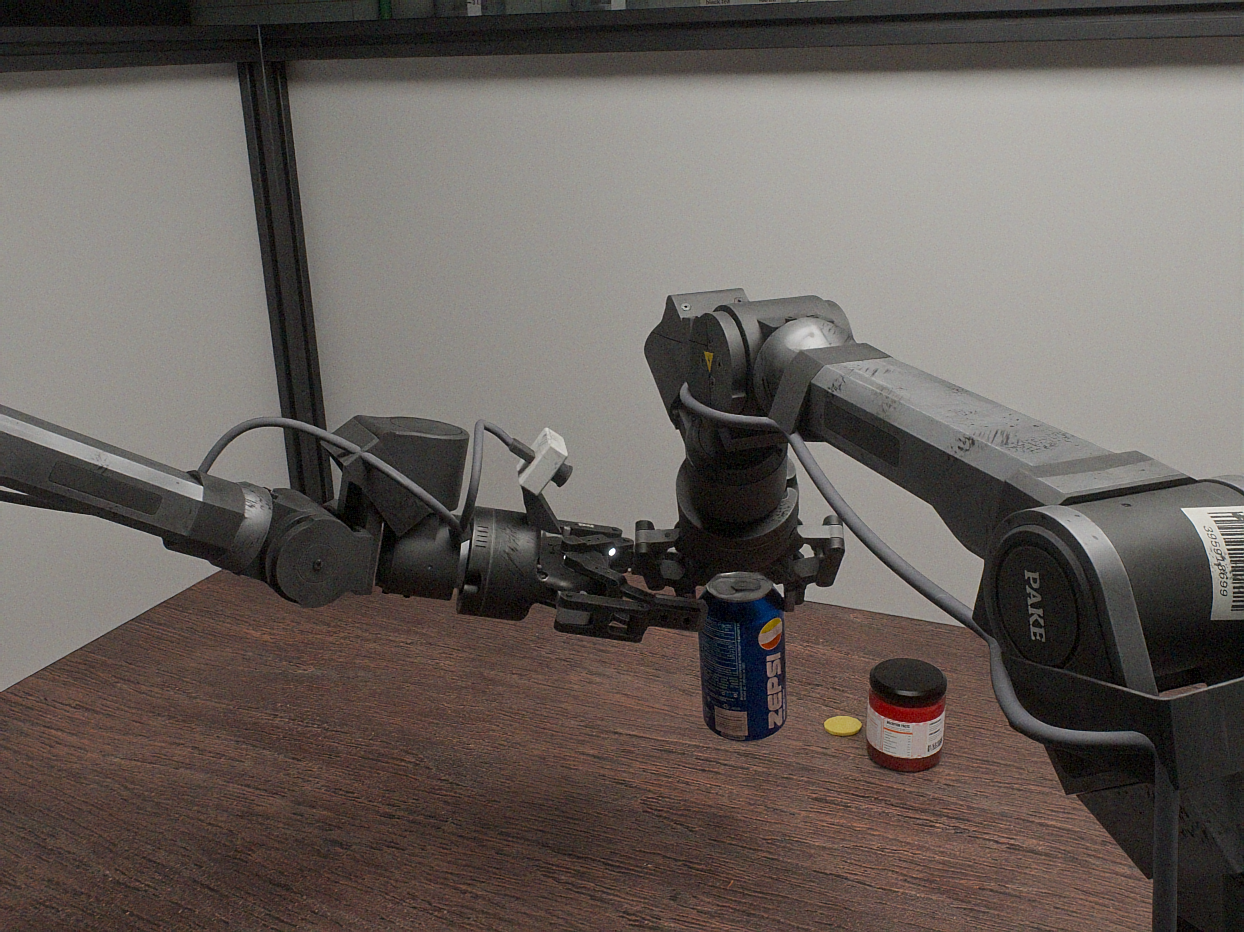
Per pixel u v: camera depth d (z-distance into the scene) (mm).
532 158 1324
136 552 1353
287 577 731
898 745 1025
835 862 926
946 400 488
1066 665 372
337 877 926
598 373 1374
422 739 1107
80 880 932
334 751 1092
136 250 1302
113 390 1296
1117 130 1070
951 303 1180
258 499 727
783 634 860
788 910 877
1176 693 1144
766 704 864
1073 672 368
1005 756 1054
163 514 687
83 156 1225
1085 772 370
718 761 1059
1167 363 1114
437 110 1355
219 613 1367
